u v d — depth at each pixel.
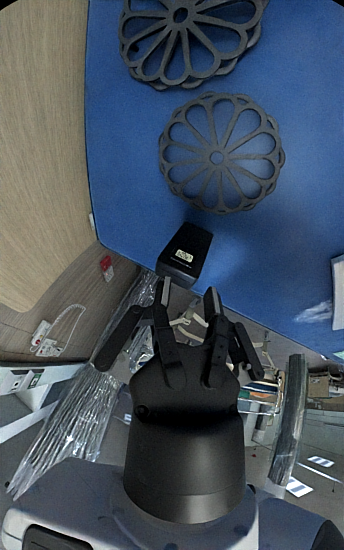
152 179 0.198
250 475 0.847
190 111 0.097
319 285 0.207
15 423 0.236
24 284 0.239
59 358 0.668
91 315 0.976
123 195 0.242
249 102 0.063
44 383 0.486
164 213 0.246
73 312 0.710
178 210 0.231
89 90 0.075
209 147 0.120
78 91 0.088
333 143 0.055
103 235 0.372
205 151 0.126
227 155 0.121
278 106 0.058
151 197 0.228
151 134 0.135
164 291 0.127
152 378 0.072
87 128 0.132
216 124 0.103
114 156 0.175
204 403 0.066
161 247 0.321
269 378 1.275
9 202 0.128
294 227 0.161
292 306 0.291
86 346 1.075
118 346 0.081
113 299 1.331
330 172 0.080
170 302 2.184
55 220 0.263
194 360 0.087
